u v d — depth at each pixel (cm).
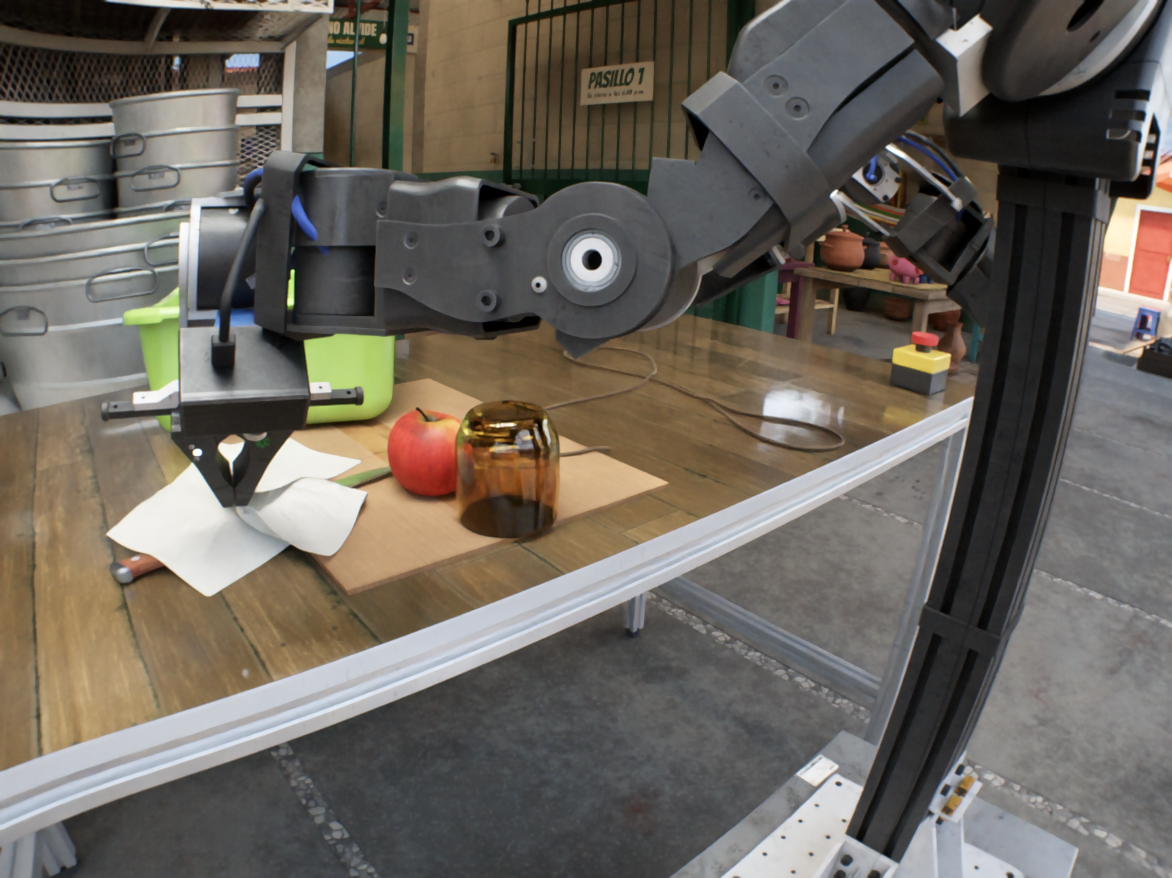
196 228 32.1
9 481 55.9
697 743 138.9
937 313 615.8
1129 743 125.4
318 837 108.1
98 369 92.9
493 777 127.9
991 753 129.0
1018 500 39.7
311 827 110.1
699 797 124.3
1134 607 178.8
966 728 45.6
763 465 68.3
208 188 100.9
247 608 41.7
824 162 24.1
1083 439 336.7
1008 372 38.0
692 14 304.8
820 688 155.6
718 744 138.5
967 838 59.0
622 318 26.0
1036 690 147.3
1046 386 37.0
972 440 40.7
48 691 30.9
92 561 44.4
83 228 82.8
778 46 23.6
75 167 89.9
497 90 428.7
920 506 252.0
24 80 121.4
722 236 25.2
